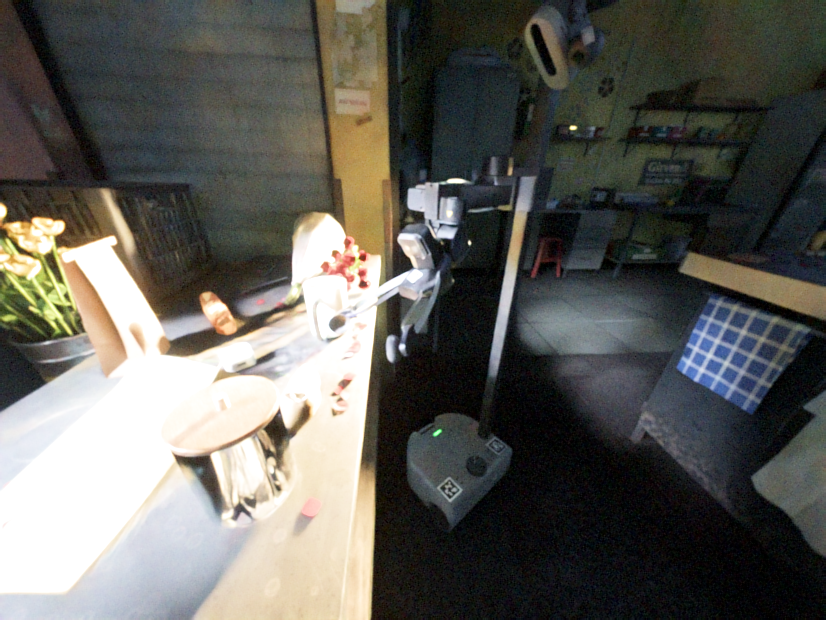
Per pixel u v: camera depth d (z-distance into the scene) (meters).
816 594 0.757
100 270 0.433
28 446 0.360
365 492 0.916
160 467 0.325
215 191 1.248
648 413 1.228
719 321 0.890
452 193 0.521
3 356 0.625
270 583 0.244
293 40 1.042
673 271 3.714
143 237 0.750
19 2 0.934
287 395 0.378
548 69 0.532
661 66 2.991
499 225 3.249
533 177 0.664
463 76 2.517
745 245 3.449
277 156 1.203
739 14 2.852
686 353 0.994
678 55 2.960
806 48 3.028
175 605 0.232
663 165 3.428
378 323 1.424
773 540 0.837
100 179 1.170
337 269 0.755
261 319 0.674
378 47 0.947
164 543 0.269
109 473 0.309
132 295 0.487
